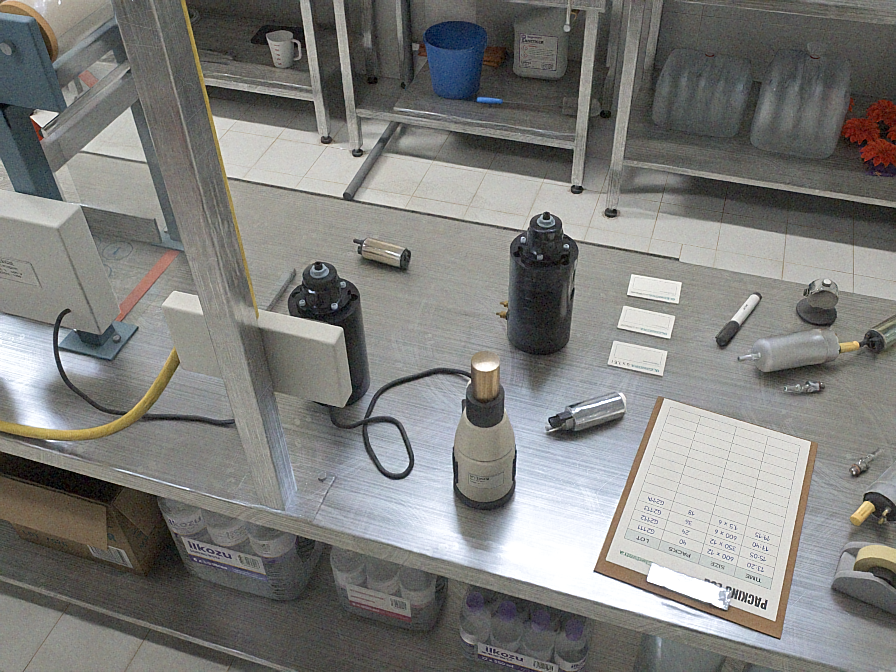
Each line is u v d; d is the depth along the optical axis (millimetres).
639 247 2838
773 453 1234
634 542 1137
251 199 1702
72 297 1249
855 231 2874
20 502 1656
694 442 1251
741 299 1470
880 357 1368
